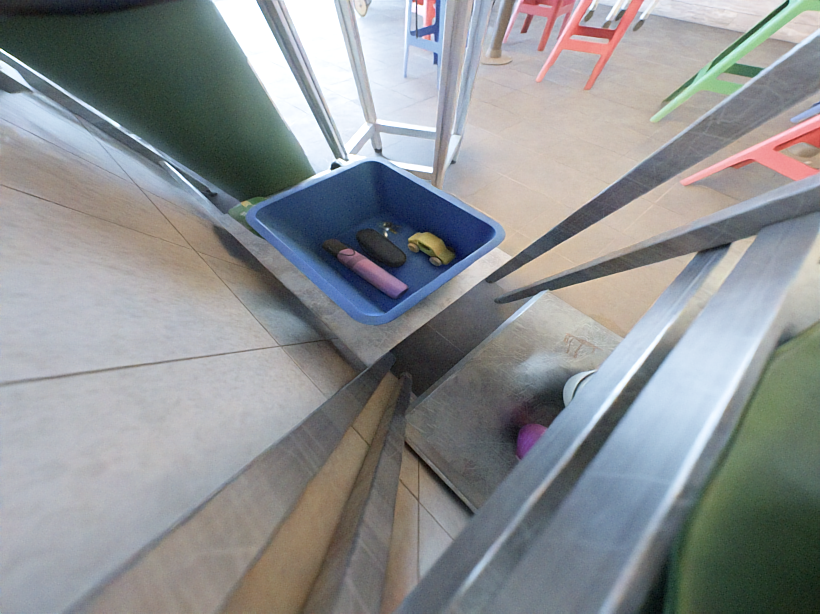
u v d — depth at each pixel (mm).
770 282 98
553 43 1448
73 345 117
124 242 224
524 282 625
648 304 597
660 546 56
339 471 168
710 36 1527
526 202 771
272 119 481
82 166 305
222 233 518
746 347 81
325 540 121
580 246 685
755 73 906
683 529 73
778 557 81
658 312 142
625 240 697
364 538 111
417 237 400
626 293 611
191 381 146
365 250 450
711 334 95
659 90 1158
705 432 67
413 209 407
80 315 132
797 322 127
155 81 325
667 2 1663
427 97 1107
